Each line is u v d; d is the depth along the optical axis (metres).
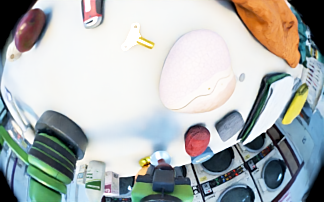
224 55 0.114
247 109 0.290
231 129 0.247
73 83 0.152
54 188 0.088
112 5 0.090
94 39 0.118
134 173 0.449
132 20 0.114
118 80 0.171
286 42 0.094
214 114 0.268
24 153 0.076
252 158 1.241
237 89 0.227
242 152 1.400
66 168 0.143
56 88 0.145
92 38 0.116
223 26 0.129
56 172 0.113
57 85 0.142
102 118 0.215
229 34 0.139
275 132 1.317
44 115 0.149
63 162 0.142
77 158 0.221
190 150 0.269
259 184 0.860
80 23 0.092
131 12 0.105
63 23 0.077
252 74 0.203
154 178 0.135
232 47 0.157
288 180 0.506
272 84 0.180
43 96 0.142
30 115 0.152
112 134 0.252
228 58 0.120
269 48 0.125
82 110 0.192
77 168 0.381
